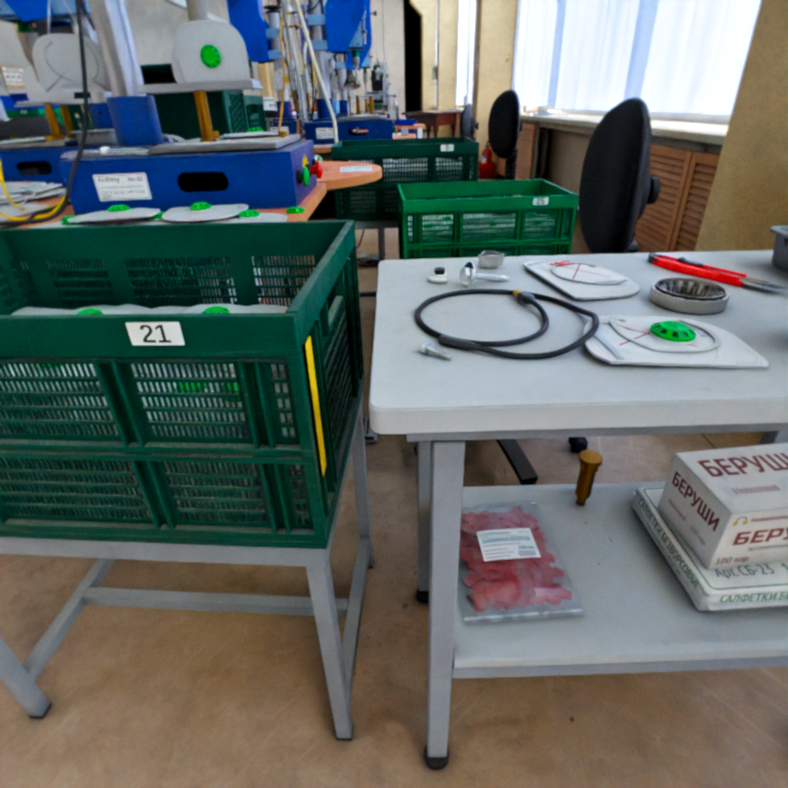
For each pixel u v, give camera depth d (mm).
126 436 511
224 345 445
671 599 702
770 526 655
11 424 554
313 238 776
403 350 475
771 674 893
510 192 2011
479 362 449
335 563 1149
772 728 815
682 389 398
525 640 657
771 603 664
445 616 584
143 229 785
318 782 773
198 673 931
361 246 3668
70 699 892
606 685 889
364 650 963
